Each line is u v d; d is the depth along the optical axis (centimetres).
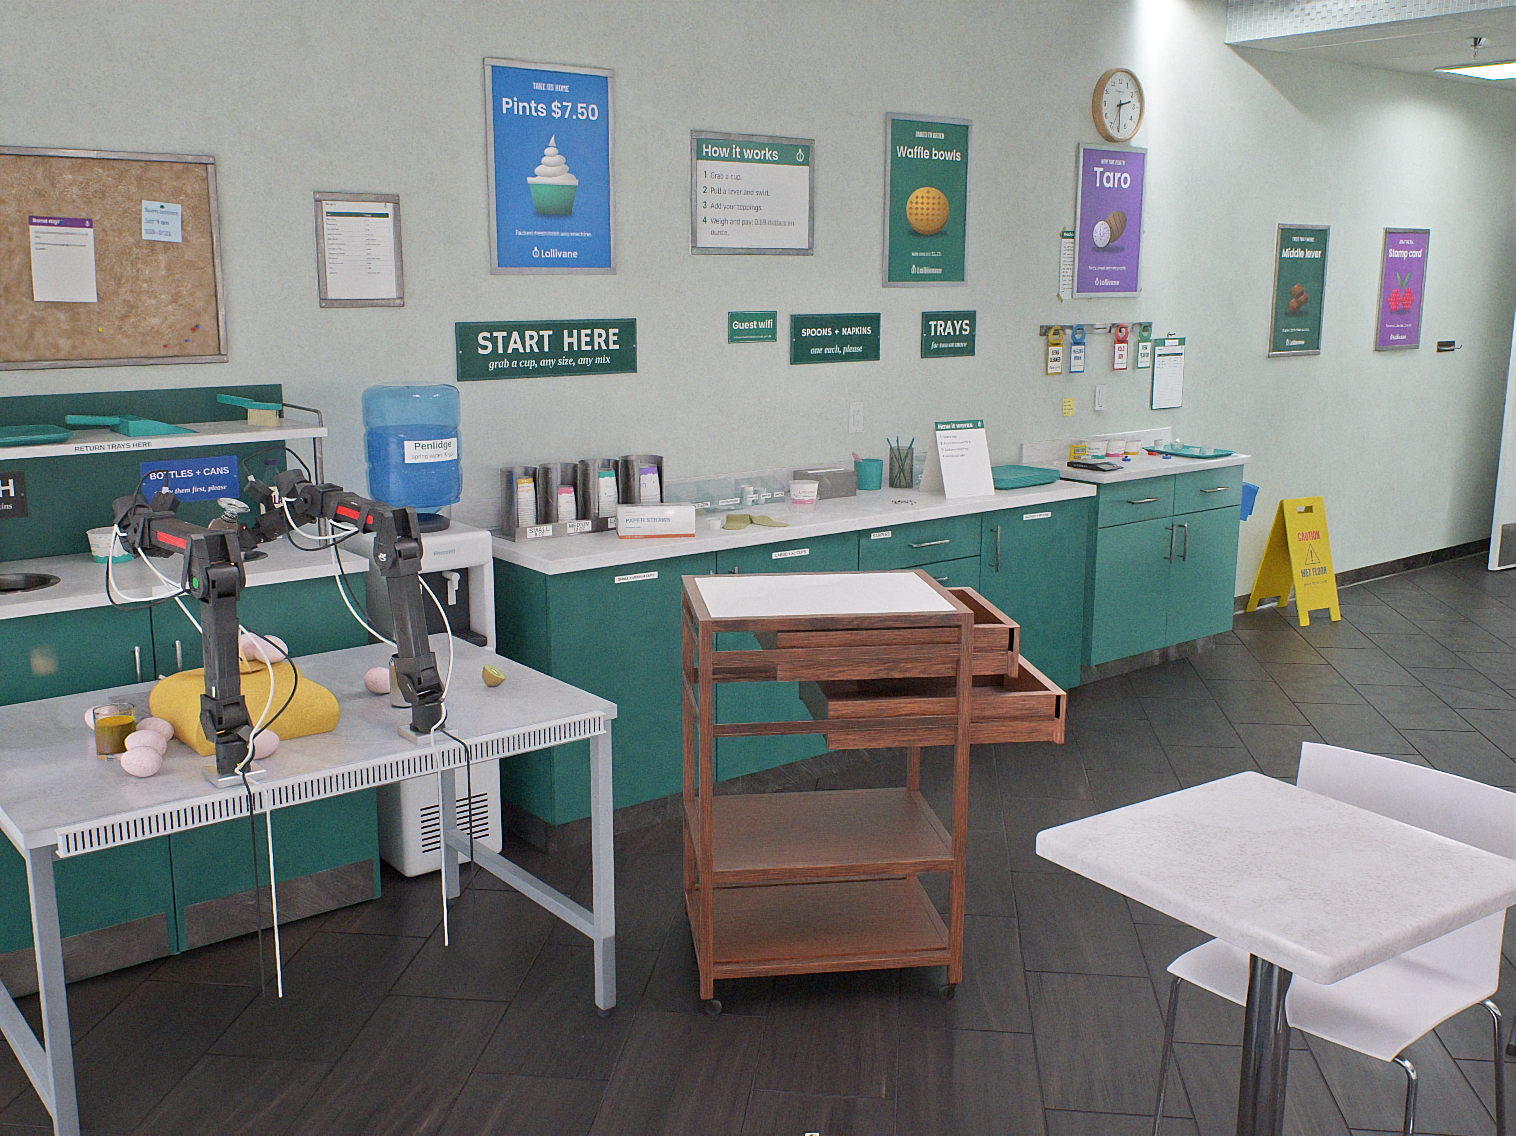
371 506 298.3
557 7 448.7
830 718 331.6
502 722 312.3
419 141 428.0
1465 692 601.4
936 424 522.8
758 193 506.7
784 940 351.4
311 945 374.3
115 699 327.3
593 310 474.0
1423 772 275.8
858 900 373.7
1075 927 386.1
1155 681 615.5
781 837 351.6
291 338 413.7
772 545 461.6
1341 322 754.5
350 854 392.6
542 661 420.5
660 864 425.6
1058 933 382.6
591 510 458.4
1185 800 264.8
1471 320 840.2
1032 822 458.9
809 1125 296.7
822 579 362.3
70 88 368.3
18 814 259.2
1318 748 289.4
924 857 340.1
